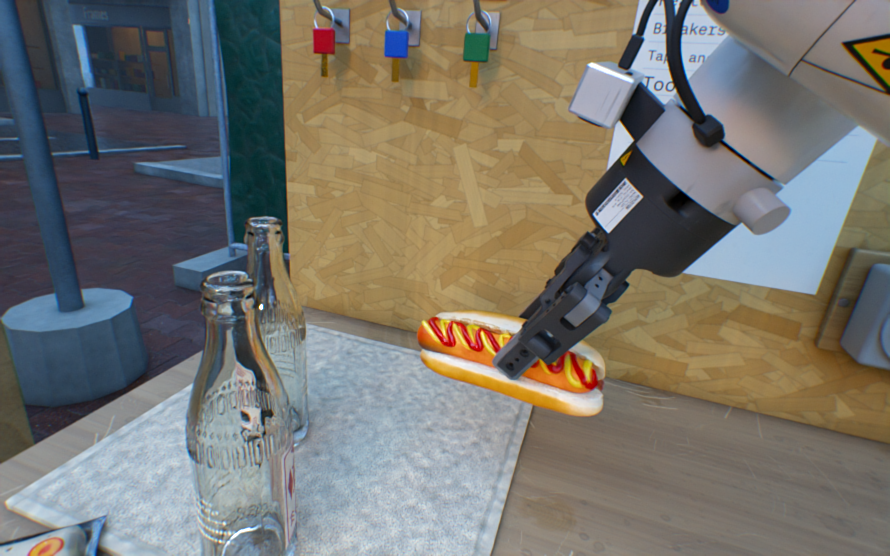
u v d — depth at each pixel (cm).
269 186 269.1
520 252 53.0
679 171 23.6
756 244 44.9
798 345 46.5
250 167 272.2
